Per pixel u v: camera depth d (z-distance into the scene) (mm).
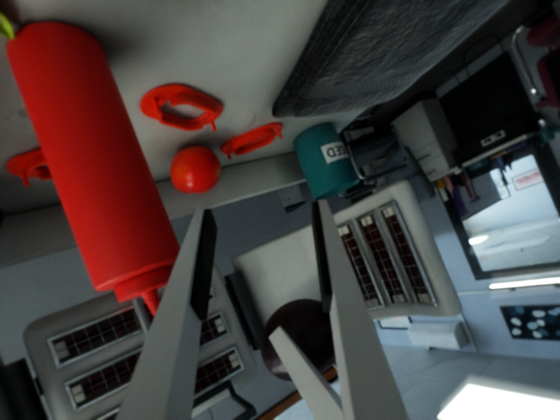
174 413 61
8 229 391
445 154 3058
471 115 3017
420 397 3420
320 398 164
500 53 2694
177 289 76
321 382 167
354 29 253
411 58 337
